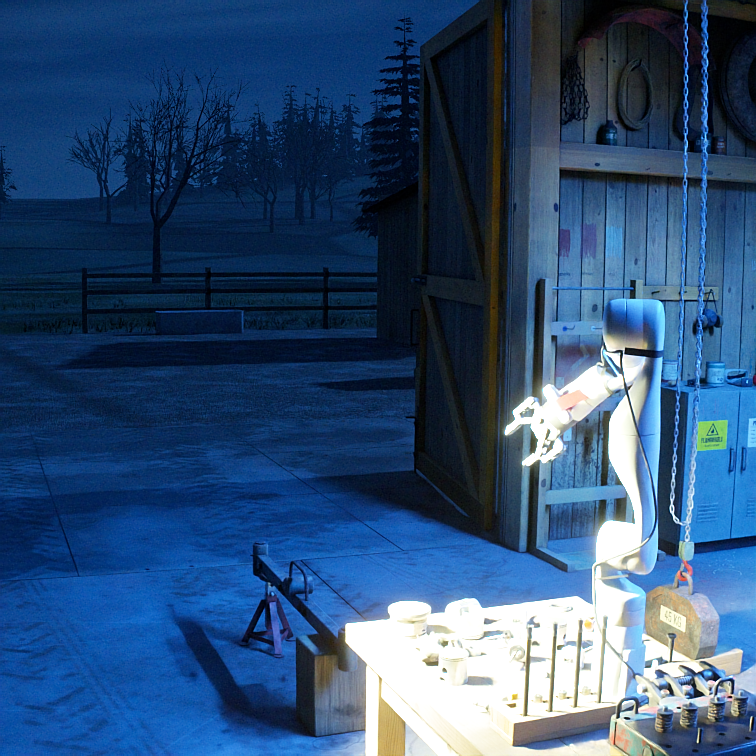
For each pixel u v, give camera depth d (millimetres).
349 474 8033
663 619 4291
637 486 1961
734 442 5866
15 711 3758
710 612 4089
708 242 6385
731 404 5825
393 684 2210
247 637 4532
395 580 5477
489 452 6308
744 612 4941
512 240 5944
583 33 5845
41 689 3972
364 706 3703
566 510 6271
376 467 8302
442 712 1994
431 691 2094
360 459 8608
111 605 4989
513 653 2236
